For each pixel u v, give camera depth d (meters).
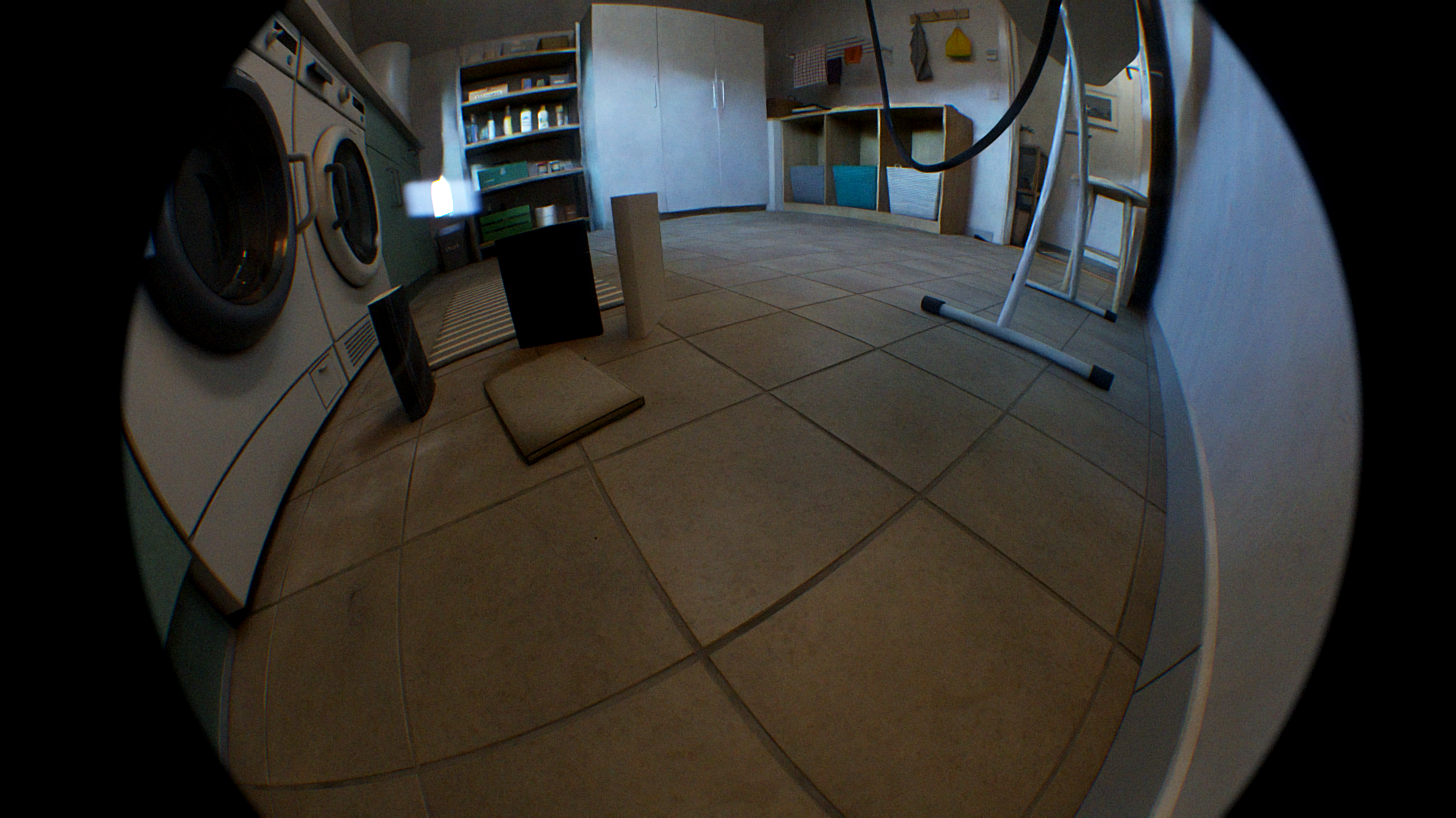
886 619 0.196
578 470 0.318
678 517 0.271
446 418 0.398
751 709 0.158
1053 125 1.859
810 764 0.132
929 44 1.564
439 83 1.393
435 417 0.402
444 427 0.381
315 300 0.380
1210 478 0.146
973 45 1.333
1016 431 0.337
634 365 0.482
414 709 0.127
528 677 0.164
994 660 0.160
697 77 2.089
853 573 0.226
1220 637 0.057
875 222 2.316
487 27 1.273
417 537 0.242
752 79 2.303
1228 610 0.061
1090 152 1.709
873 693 0.160
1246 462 0.093
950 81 1.647
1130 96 1.055
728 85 2.244
